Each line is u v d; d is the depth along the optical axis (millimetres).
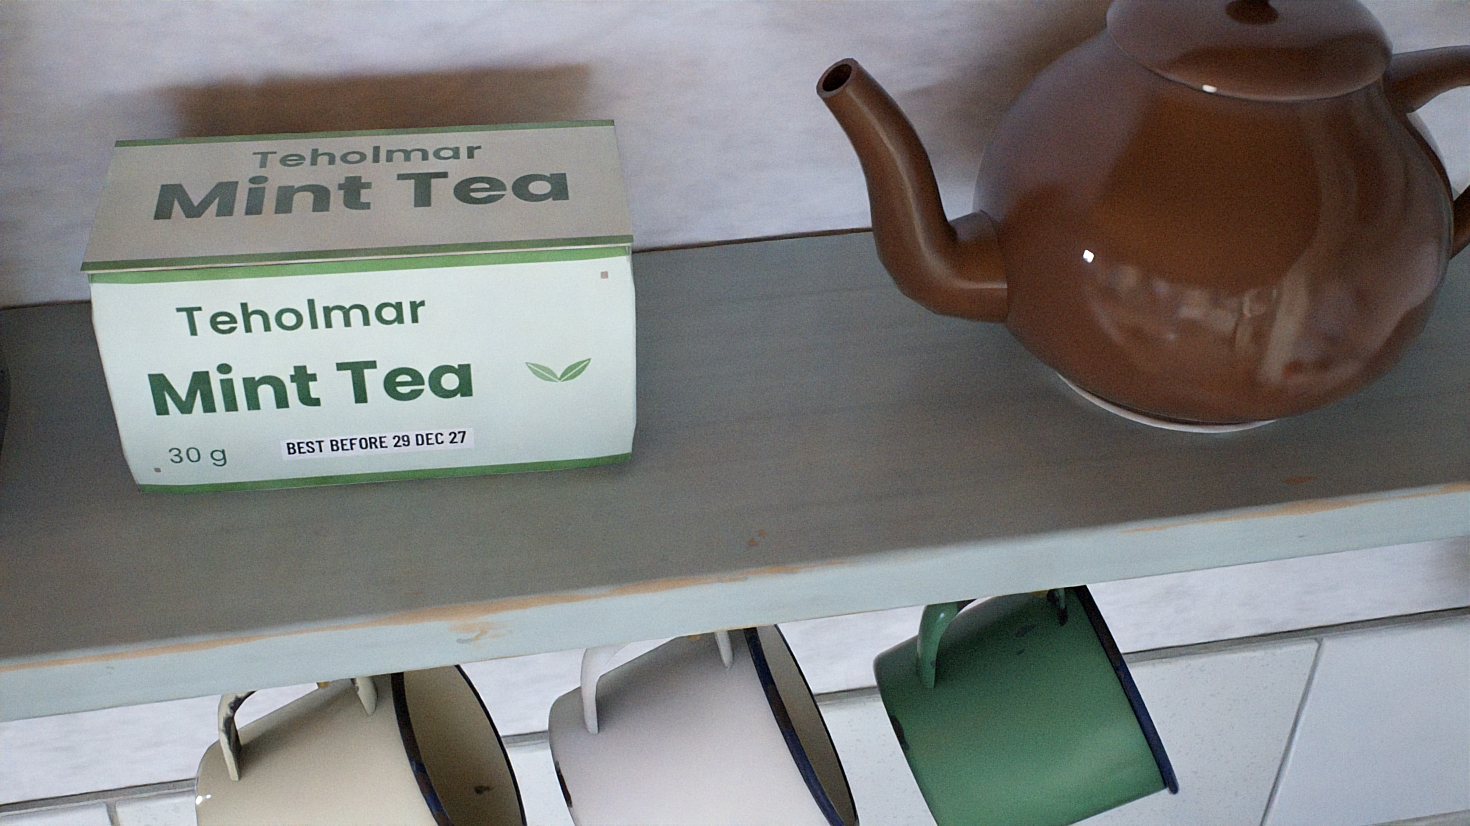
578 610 432
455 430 452
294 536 444
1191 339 438
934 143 551
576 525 449
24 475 460
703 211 549
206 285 417
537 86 512
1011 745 514
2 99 483
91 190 504
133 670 416
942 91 540
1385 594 728
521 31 500
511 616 429
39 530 443
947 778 517
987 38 532
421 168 449
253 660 421
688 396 492
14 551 437
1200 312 434
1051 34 536
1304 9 439
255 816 485
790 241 556
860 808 732
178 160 450
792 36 519
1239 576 703
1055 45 538
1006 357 510
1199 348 439
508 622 430
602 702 515
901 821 743
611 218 433
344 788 480
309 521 448
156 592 427
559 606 430
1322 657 732
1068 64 472
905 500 459
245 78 493
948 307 475
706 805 496
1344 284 432
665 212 547
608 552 441
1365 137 437
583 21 502
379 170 448
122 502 452
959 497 461
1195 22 436
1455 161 597
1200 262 430
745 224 555
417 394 444
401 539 444
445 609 425
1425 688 758
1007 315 475
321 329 428
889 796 731
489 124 516
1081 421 487
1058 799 519
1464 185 604
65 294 523
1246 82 426
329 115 504
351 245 421
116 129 494
